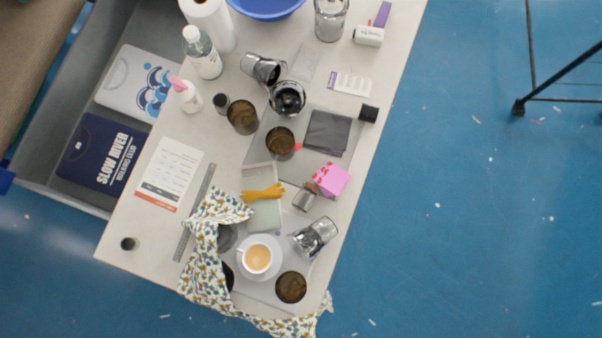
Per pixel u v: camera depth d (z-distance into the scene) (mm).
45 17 1385
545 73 2199
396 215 2053
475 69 2208
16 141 2153
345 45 1351
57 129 1631
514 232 2029
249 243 1215
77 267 2017
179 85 1130
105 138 1651
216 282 1129
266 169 1258
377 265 2004
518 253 2009
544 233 2027
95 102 1754
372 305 1967
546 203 2057
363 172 1264
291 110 1210
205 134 1294
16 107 1346
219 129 1297
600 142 2118
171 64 1739
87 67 1674
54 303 1983
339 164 1269
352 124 1295
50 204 2083
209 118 1305
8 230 2058
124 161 1631
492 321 1946
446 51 2231
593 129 2133
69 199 1512
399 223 2045
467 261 2004
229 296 1145
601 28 2250
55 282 2004
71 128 1711
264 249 1163
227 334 1947
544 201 2059
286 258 1213
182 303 1978
